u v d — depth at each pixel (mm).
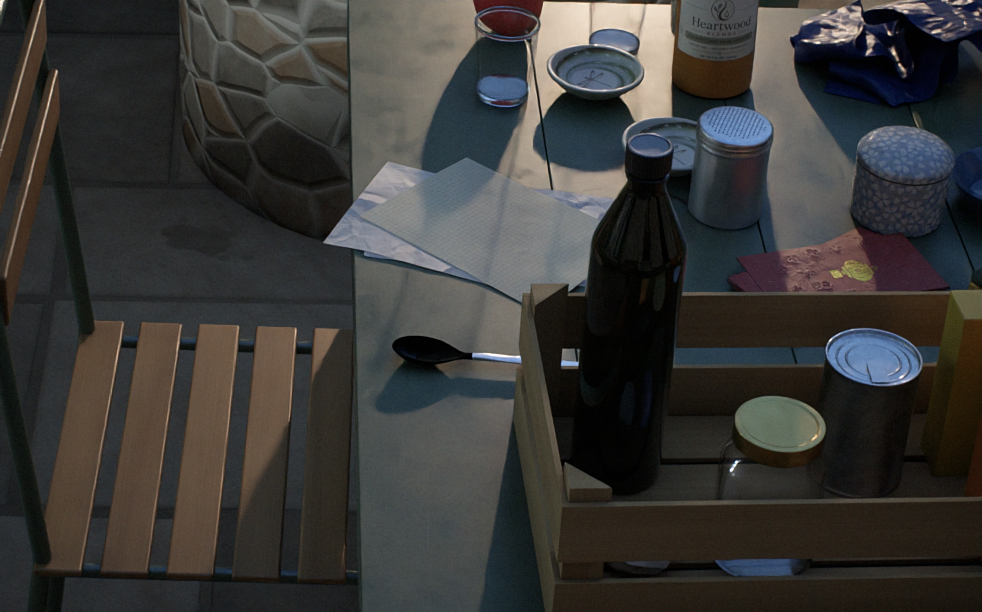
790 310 1907
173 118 3777
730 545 1701
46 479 3028
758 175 2174
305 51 3350
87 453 2340
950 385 1857
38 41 2252
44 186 3586
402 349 2006
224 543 2949
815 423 1751
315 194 3471
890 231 2200
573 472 1680
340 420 2407
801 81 2433
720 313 1902
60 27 3989
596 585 1711
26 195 2148
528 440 1848
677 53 2389
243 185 3552
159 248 3470
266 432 2384
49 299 3357
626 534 1687
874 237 2180
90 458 2334
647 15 2529
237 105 3487
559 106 2362
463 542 1816
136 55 3928
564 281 2108
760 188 2187
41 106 2274
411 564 1792
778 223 2211
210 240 3495
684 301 1892
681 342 1915
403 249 2136
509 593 1772
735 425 1744
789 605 1739
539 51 2451
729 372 1936
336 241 2144
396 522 1831
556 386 1924
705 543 1698
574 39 2477
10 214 3519
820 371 1944
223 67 3481
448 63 2420
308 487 2317
